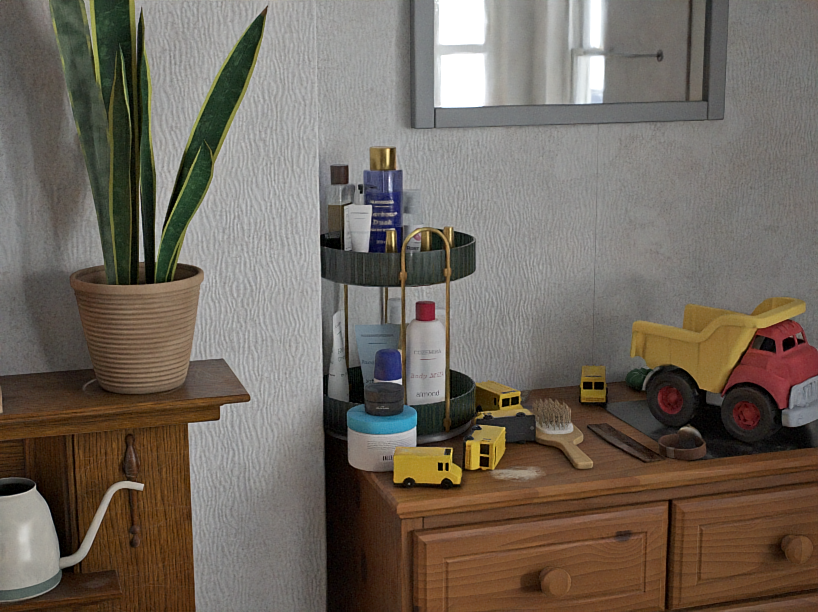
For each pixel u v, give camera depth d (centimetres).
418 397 196.5
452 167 214.3
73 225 175.0
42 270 174.9
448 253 190.1
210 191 179.5
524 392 222.4
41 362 177.2
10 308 174.6
